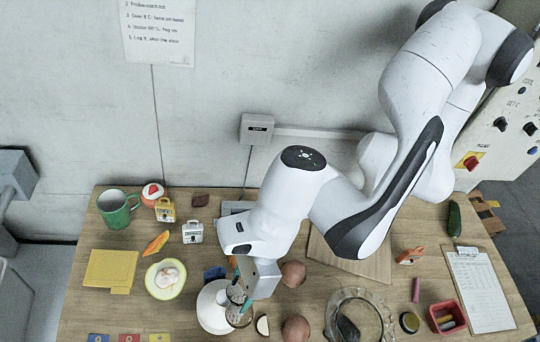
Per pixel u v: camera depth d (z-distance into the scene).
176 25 0.571
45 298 0.959
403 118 0.423
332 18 0.608
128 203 0.796
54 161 0.799
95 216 0.823
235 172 0.952
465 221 1.142
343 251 0.434
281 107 0.774
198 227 0.793
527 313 0.918
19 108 0.648
